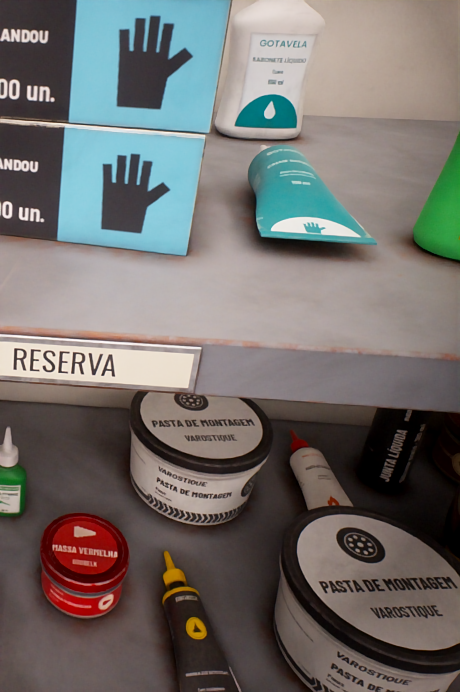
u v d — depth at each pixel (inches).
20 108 13.66
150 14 12.38
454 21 25.47
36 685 21.25
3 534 26.72
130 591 24.46
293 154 16.46
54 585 23.33
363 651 18.95
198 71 12.62
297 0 21.44
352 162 20.95
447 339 11.29
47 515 27.68
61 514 27.74
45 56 13.11
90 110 13.37
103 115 13.36
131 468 29.15
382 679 19.24
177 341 11.14
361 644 18.91
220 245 14.73
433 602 20.16
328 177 19.47
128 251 14.32
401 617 19.67
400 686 19.18
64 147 13.76
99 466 30.39
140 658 22.14
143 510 28.05
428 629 19.34
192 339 11.14
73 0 12.56
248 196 17.78
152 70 12.79
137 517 27.69
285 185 15.46
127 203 13.95
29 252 14.16
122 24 12.55
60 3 12.63
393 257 14.35
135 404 28.66
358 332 11.43
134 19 12.47
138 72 12.86
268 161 16.54
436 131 24.99
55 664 21.89
